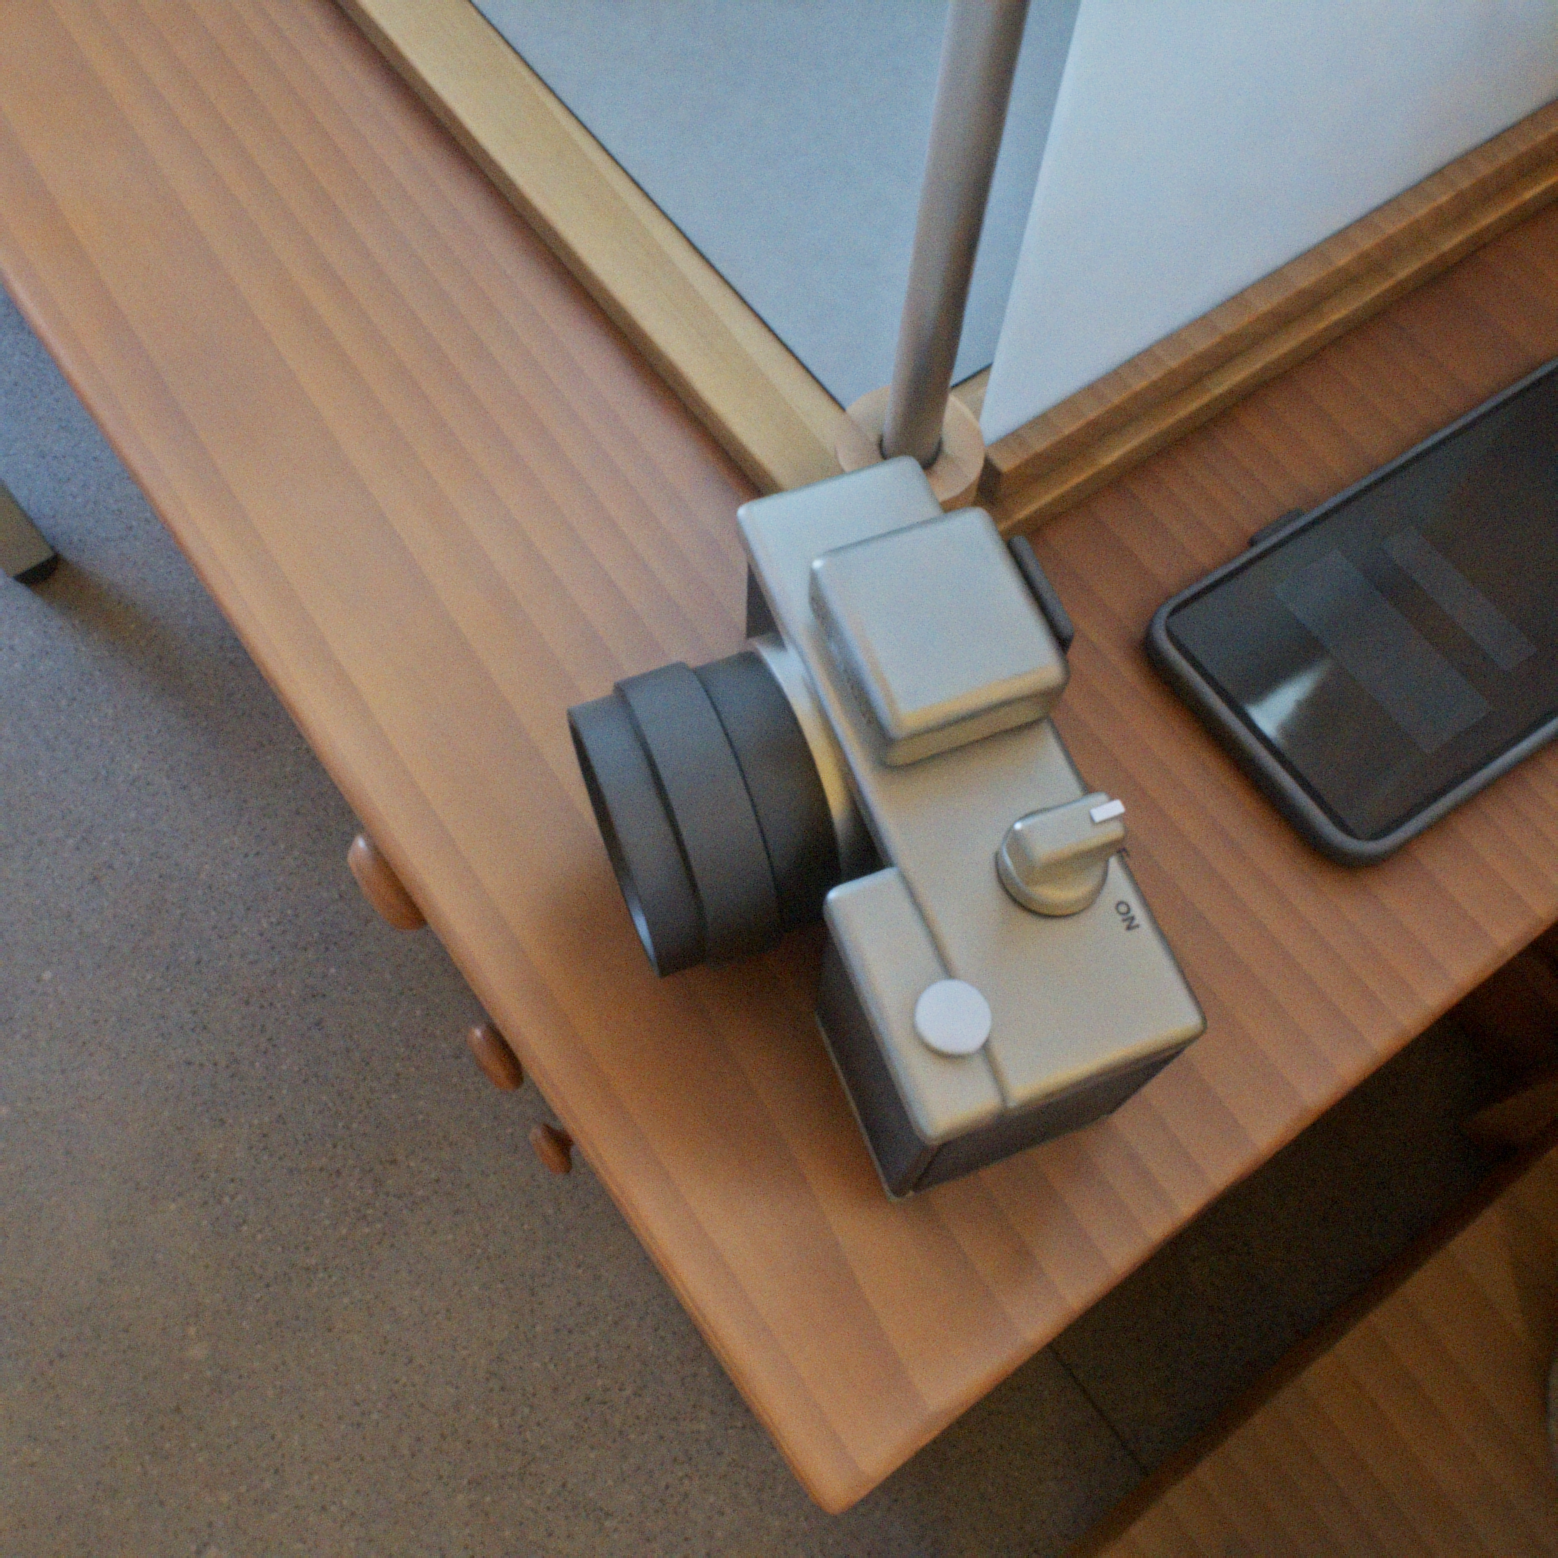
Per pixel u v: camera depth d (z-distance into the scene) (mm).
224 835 1102
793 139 381
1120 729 326
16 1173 995
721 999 298
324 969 1061
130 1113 1014
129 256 376
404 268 377
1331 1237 1001
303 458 351
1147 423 347
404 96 402
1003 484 328
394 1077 1029
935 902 236
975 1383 269
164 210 383
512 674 328
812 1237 279
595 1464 930
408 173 390
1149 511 351
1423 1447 724
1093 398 332
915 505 268
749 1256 277
